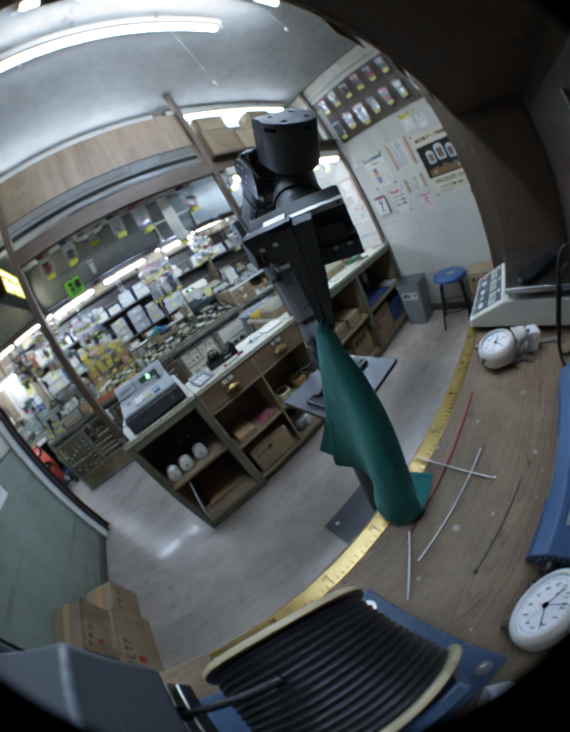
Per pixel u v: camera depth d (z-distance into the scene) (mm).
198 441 1396
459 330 1570
